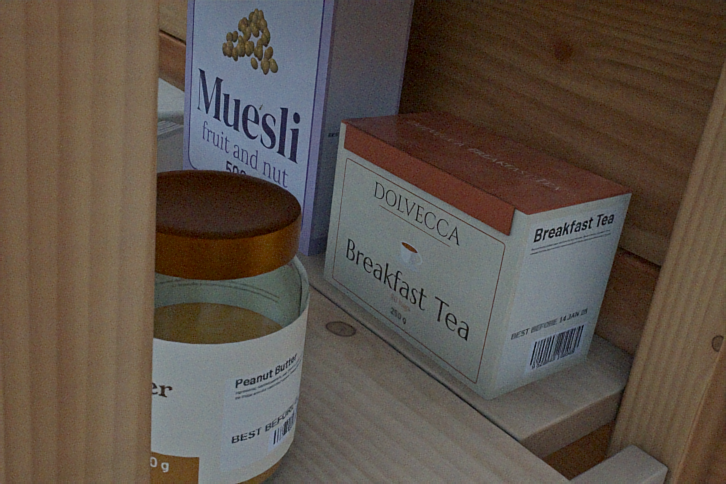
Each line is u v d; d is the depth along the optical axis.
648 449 0.401
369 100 0.489
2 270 0.132
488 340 0.377
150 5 0.131
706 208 0.356
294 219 0.279
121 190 0.140
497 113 0.505
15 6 0.117
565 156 0.470
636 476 0.381
